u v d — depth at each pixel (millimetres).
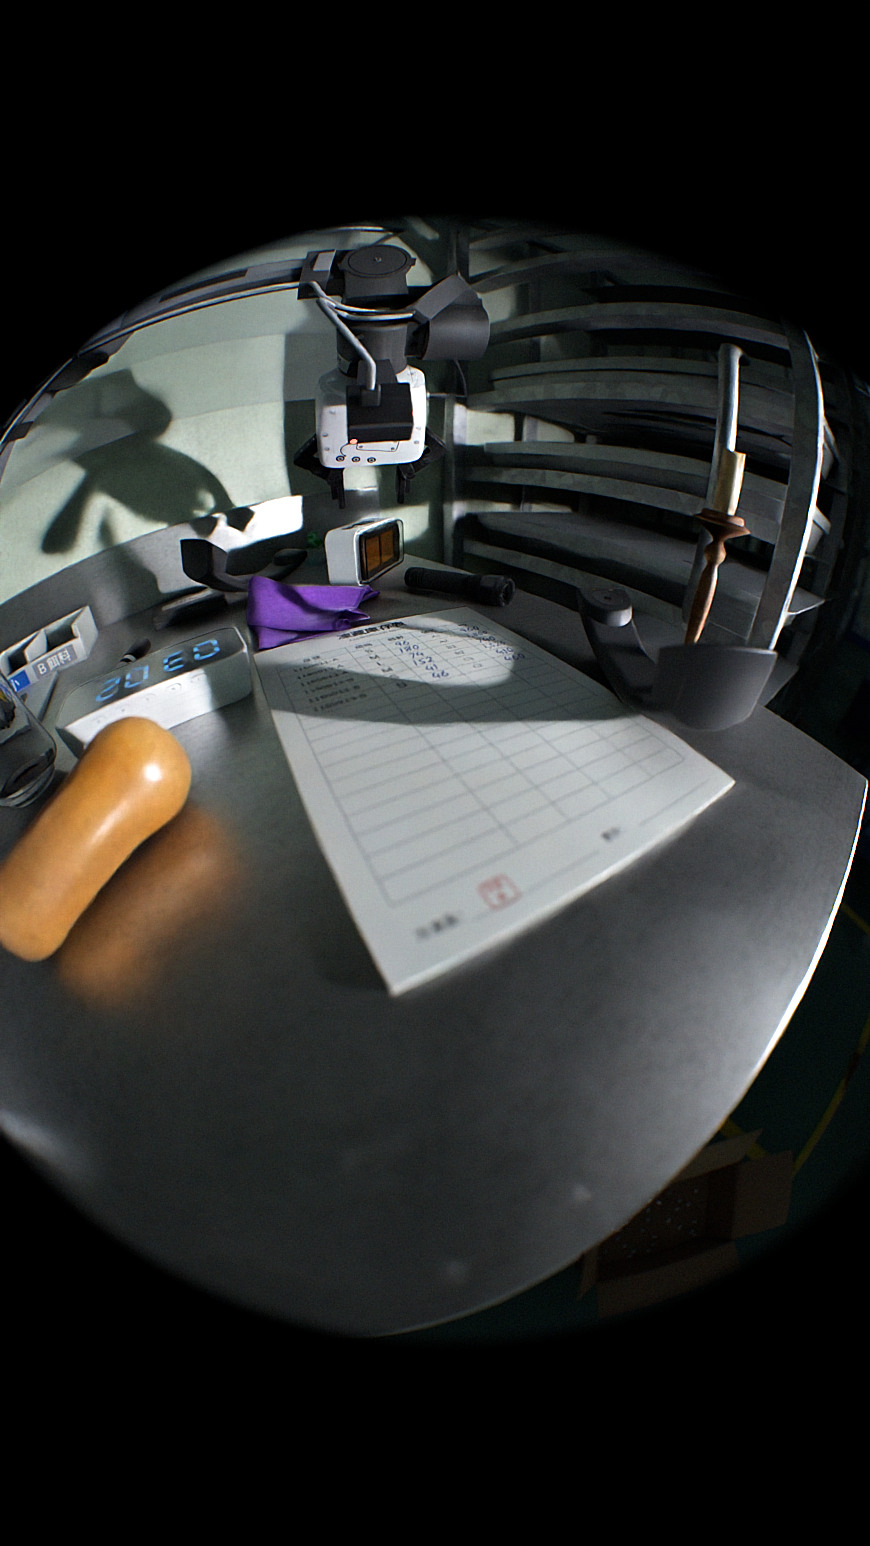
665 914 146
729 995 117
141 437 321
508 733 225
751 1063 95
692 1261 236
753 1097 605
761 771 213
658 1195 471
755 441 312
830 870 154
